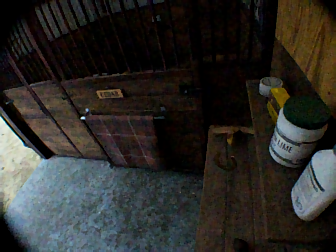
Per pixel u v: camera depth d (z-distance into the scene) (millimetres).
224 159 1053
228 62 1115
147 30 4056
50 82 1580
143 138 1509
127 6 3792
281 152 438
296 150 401
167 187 1926
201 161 1786
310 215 324
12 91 1826
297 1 557
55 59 1285
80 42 3207
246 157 1034
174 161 1902
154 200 1837
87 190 2076
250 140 1124
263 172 461
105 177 2182
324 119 340
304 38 546
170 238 1527
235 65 1117
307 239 320
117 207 1846
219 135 1185
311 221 344
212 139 1191
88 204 1927
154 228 1619
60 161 2554
